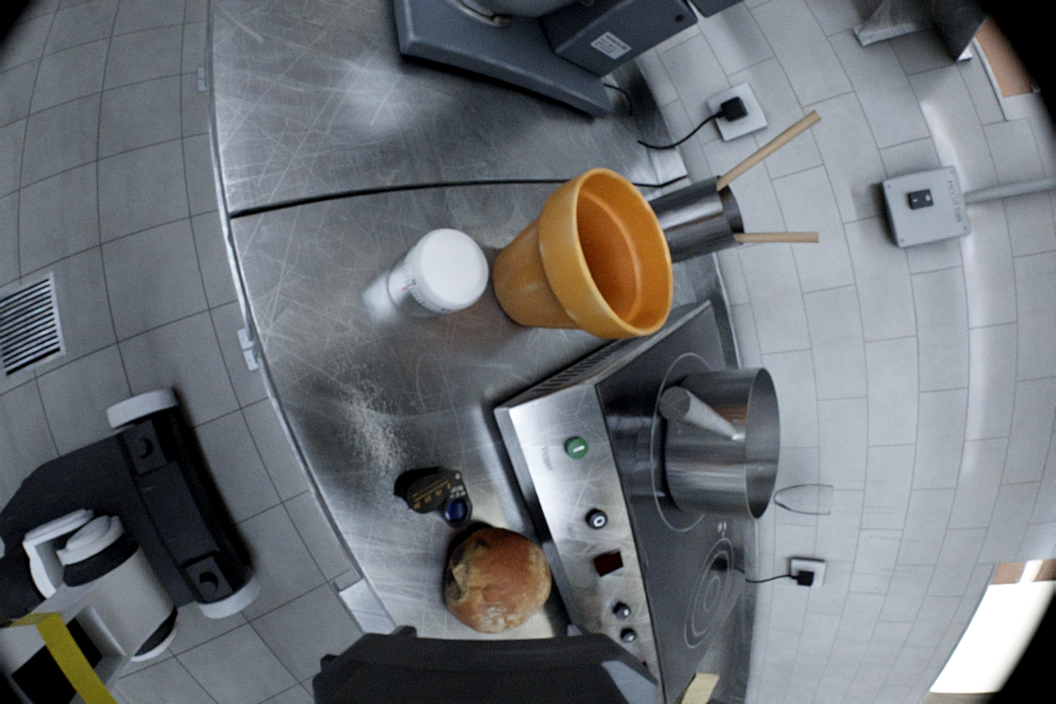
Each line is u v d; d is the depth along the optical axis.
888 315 0.408
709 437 0.348
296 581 0.924
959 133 0.218
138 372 0.724
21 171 0.420
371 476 0.270
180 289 0.816
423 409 0.305
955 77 0.181
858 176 0.379
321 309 0.260
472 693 0.078
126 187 0.690
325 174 0.266
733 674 0.809
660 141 0.593
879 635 0.455
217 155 0.226
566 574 0.339
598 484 0.336
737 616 0.763
